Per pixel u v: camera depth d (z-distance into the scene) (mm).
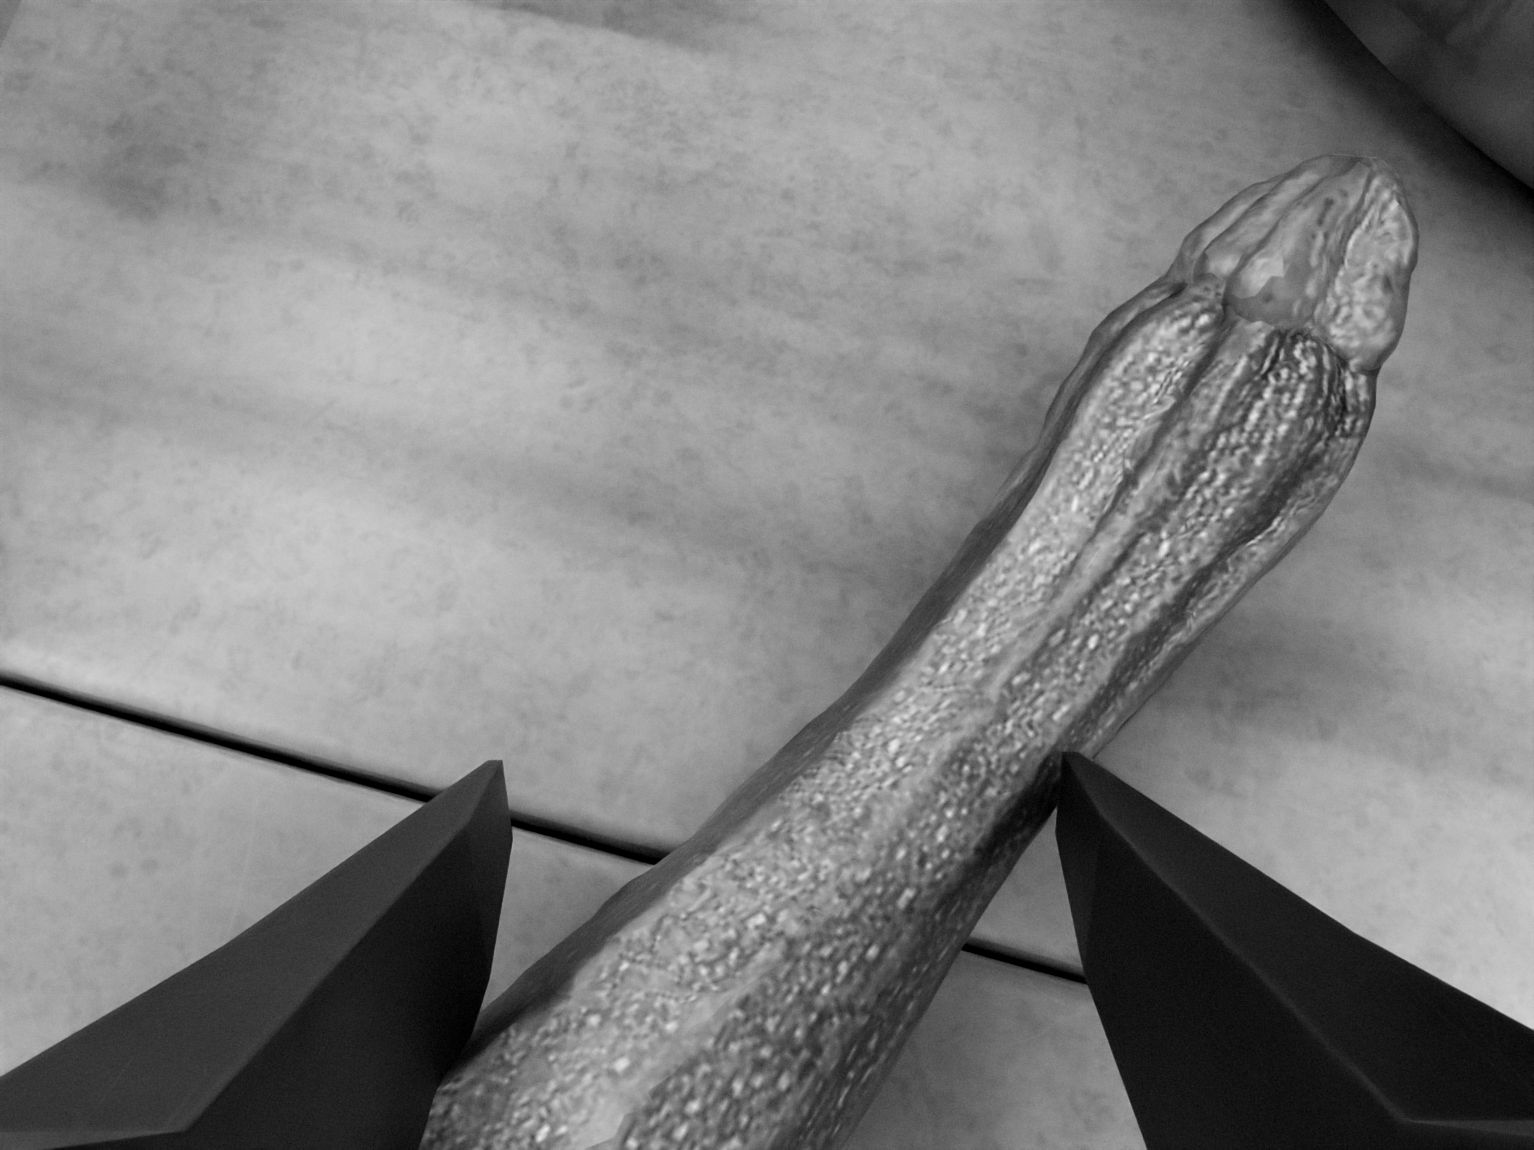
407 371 161
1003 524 135
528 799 144
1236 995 86
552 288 165
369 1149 93
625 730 147
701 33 178
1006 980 139
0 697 147
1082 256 168
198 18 177
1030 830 123
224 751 147
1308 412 124
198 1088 73
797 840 115
